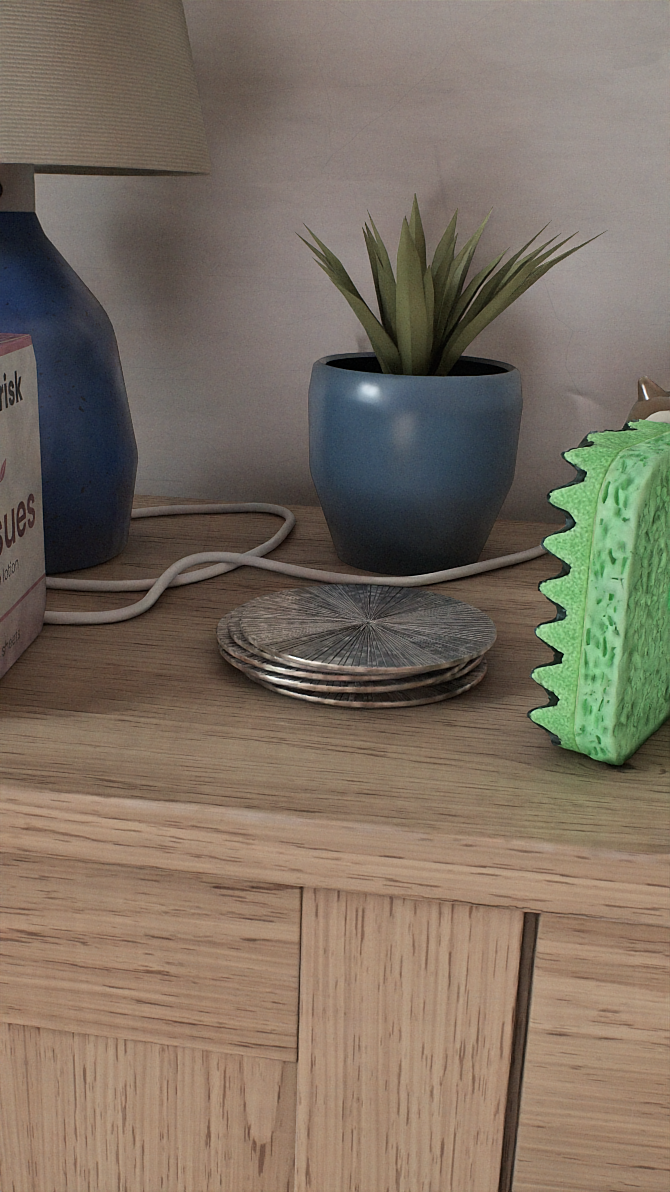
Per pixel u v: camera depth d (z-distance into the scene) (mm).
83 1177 443
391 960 385
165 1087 425
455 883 362
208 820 370
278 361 748
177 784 384
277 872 371
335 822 364
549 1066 388
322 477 607
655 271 697
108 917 398
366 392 574
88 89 500
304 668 448
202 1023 405
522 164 691
